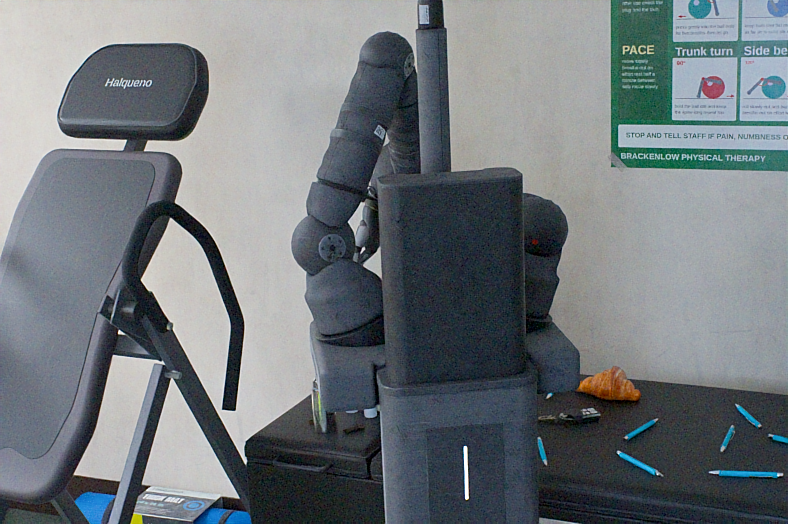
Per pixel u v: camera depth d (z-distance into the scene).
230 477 2.765
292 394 3.424
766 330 2.878
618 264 2.975
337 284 2.158
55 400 2.509
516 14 2.921
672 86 2.823
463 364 2.000
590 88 2.897
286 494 2.653
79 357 2.541
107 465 3.742
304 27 3.139
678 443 2.523
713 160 2.828
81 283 2.637
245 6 3.188
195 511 3.469
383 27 3.057
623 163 2.909
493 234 1.954
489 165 3.039
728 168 2.820
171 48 2.861
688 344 2.957
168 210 2.406
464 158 3.060
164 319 2.416
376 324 2.168
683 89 2.815
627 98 2.869
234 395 2.670
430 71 2.036
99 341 2.547
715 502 2.263
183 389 2.565
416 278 1.955
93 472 3.770
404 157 2.404
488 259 1.963
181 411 3.585
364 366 2.069
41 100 3.506
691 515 2.278
